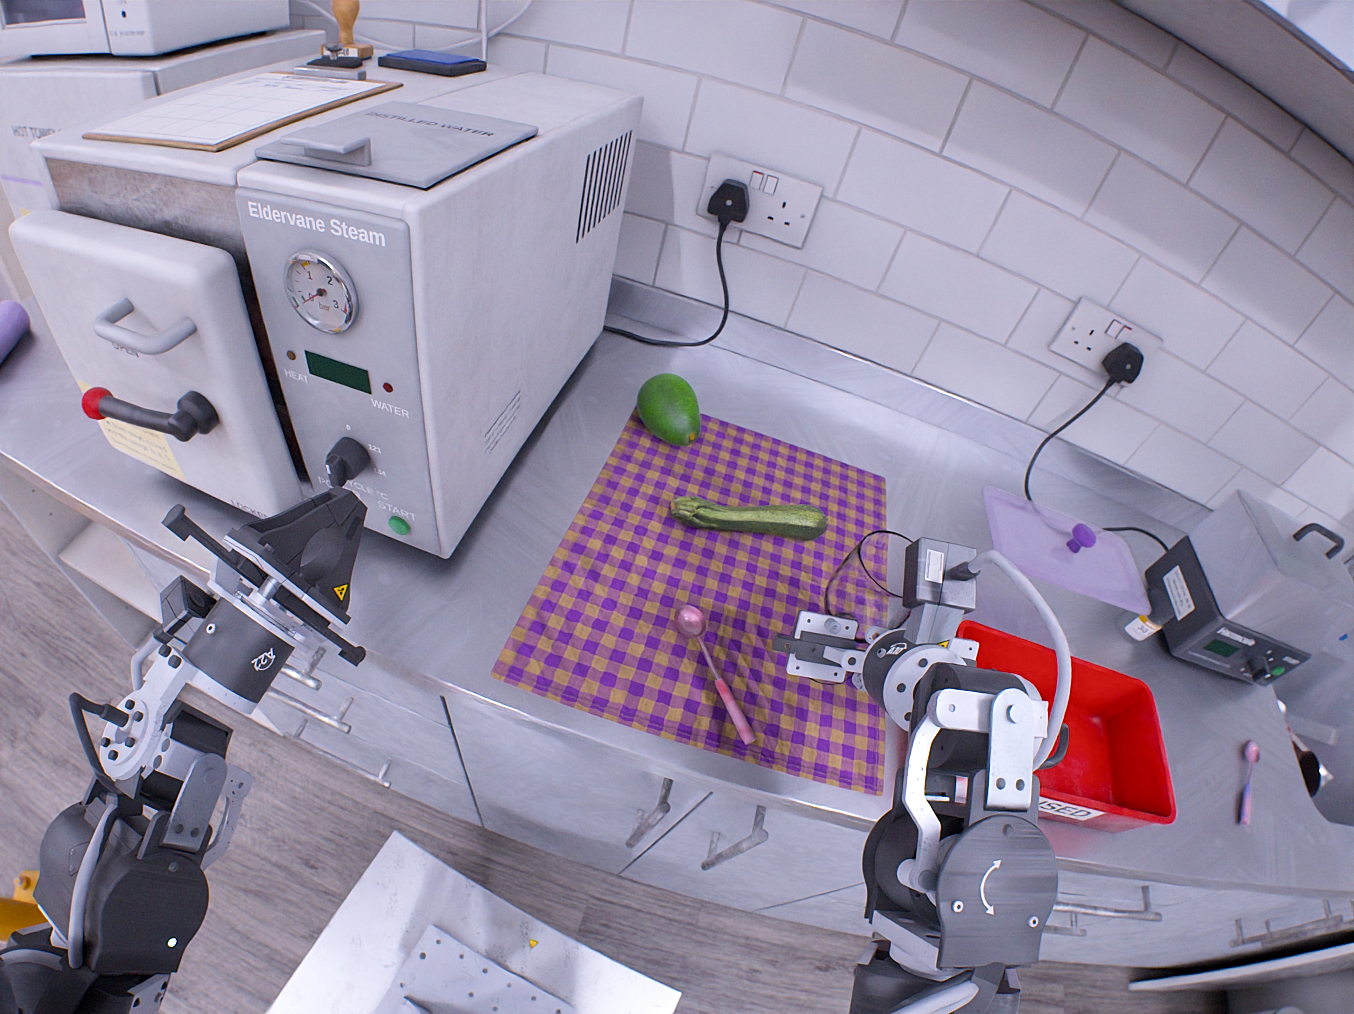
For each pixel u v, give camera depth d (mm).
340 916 607
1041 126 545
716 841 624
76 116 424
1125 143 523
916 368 808
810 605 579
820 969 1044
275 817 1019
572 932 1020
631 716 465
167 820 229
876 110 591
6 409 500
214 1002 748
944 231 665
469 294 375
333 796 1084
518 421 577
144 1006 197
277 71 449
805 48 563
